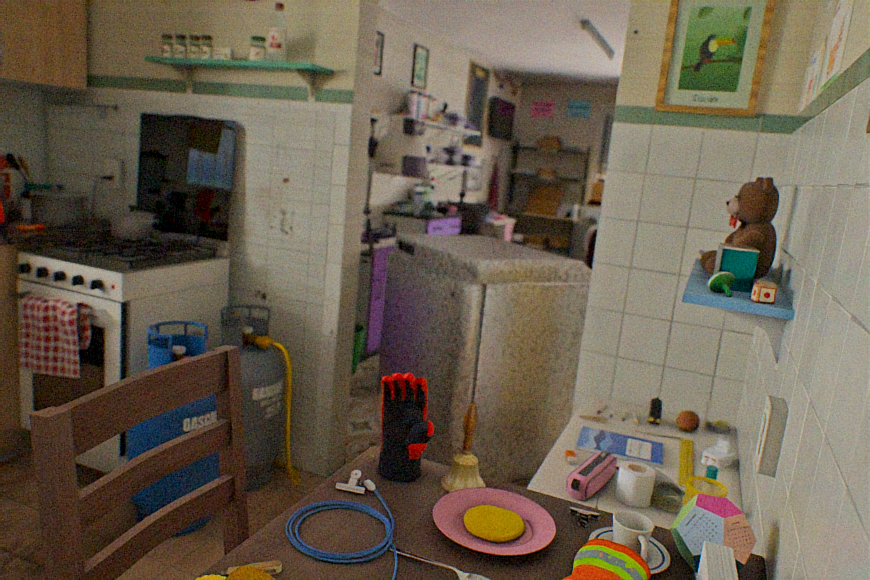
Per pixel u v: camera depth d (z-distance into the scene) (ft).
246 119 8.573
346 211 8.213
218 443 3.968
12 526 7.153
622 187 6.831
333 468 8.999
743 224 5.059
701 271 5.385
